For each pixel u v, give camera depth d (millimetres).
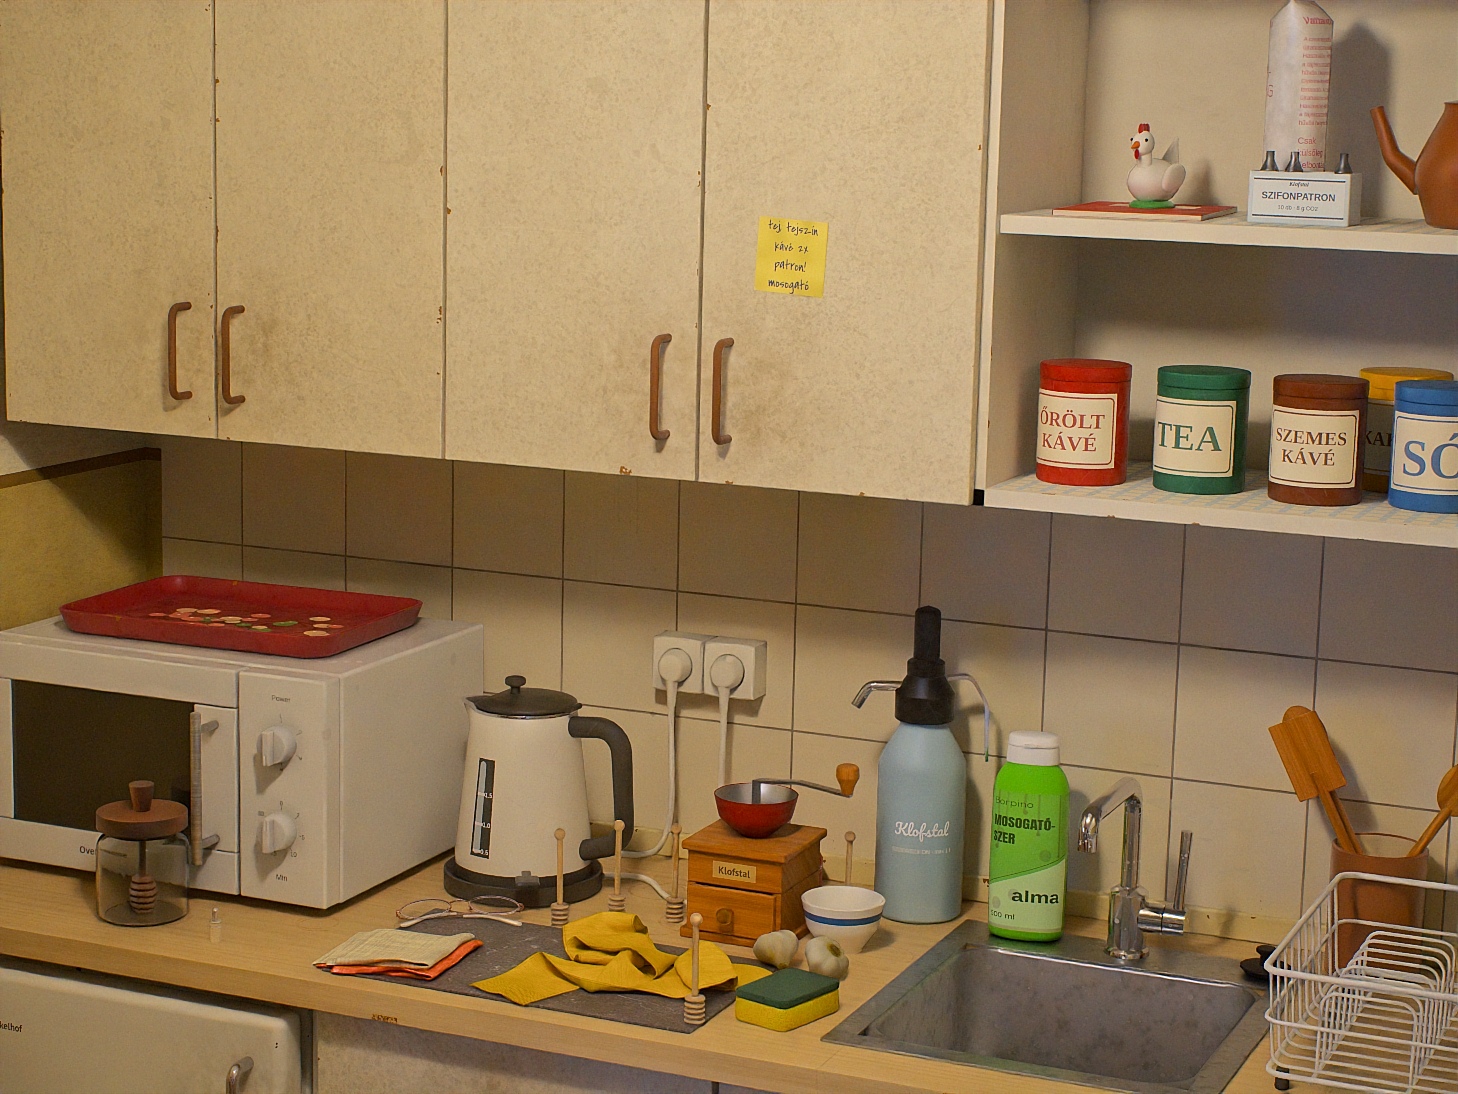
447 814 3305
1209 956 3020
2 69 3209
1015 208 2834
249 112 3086
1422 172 2716
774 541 3250
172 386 3137
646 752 3358
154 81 3129
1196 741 3082
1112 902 3008
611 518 3331
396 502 3446
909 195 2794
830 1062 2683
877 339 2831
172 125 3129
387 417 3073
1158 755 3102
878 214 2810
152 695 3122
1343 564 2988
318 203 3068
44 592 3429
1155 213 2765
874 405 2843
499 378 3010
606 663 3362
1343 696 3009
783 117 2836
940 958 2992
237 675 3078
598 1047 2756
